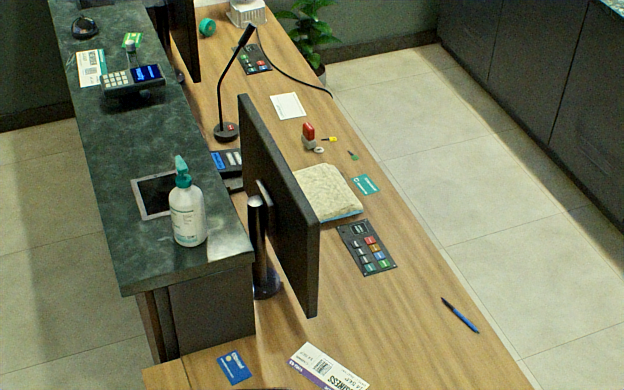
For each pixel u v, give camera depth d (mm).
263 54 2753
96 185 1761
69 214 3196
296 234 1588
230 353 1771
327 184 2163
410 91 3916
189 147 1871
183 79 2607
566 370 2642
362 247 2026
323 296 1908
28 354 2658
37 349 2675
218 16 2959
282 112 2485
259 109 2499
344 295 1911
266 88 2590
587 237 3139
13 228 3128
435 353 1781
